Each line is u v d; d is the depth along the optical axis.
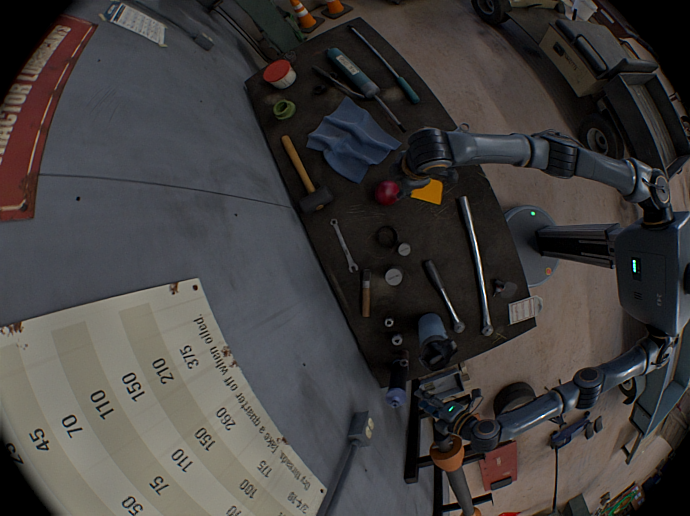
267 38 0.865
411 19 1.267
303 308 0.637
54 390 0.077
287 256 0.674
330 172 0.782
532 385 1.428
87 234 0.176
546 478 1.363
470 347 0.725
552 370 1.362
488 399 1.556
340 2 1.365
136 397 0.171
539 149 0.298
